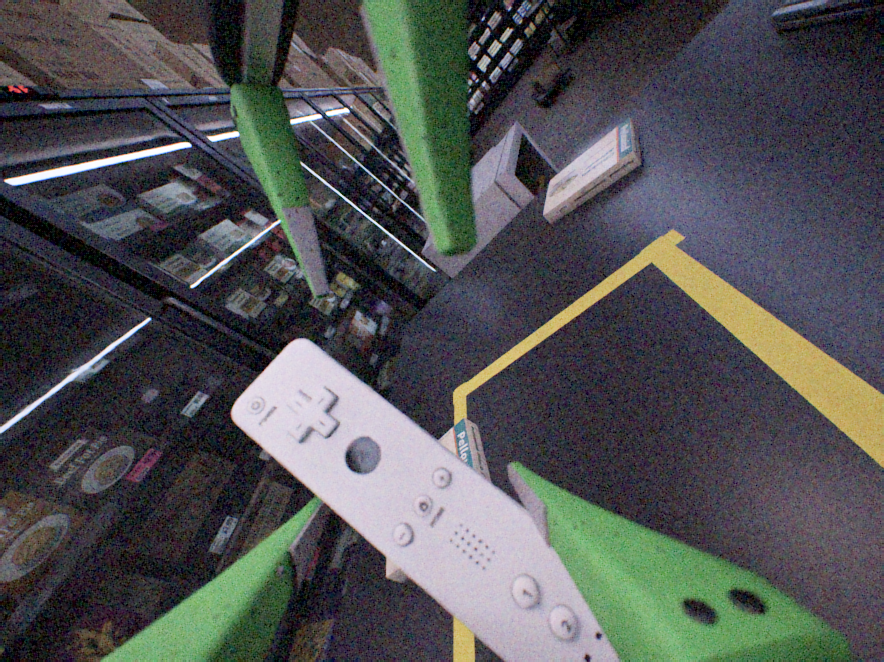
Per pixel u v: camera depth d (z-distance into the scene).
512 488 0.456
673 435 0.336
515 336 0.661
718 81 0.611
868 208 0.315
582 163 0.785
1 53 1.054
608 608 0.063
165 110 1.295
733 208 0.432
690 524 0.286
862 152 0.347
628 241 0.556
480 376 0.678
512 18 8.493
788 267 0.340
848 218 0.323
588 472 0.384
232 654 0.060
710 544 0.270
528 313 0.671
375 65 9.342
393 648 0.461
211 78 1.911
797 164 0.397
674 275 0.445
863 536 0.215
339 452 0.108
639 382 0.398
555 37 5.525
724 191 0.459
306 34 4.872
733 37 0.653
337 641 0.562
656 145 0.651
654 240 0.510
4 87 0.888
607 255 0.579
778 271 0.346
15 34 1.087
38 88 0.958
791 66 0.492
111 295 0.772
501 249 0.975
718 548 0.265
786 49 0.520
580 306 0.558
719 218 0.440
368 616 0.537
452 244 0.055
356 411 0.112
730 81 0.583
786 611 0.050
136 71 1.401
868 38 0.417
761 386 0.302
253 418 0.111
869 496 0.222
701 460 0.306
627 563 0.064
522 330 0.653
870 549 0.210
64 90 1.032
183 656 0.055
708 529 0.276
